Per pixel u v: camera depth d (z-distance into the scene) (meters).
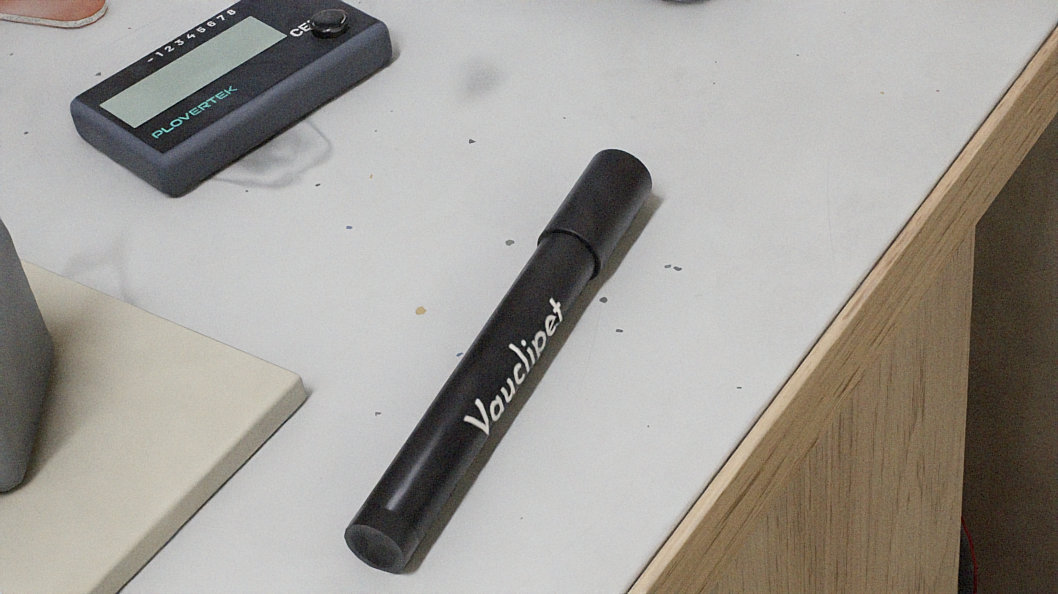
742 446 0.443
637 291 0.486
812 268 0.484
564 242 0.478
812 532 0.586
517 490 0.440
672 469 0.439
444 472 0.431
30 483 0.448
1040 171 1.042
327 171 0.539
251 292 0.504
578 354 0.471
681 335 0.472
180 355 0.475
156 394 0.466
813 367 0.460
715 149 0.525
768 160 0.518
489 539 0.430
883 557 0.657
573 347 0.473
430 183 0.529
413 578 0.424
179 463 0.447
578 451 0.447
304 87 0.552
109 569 0.426
